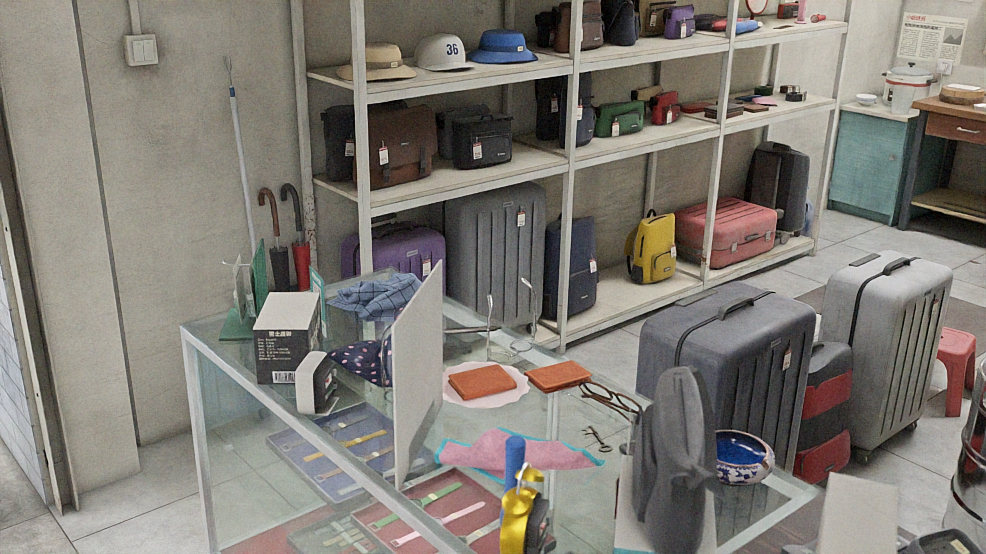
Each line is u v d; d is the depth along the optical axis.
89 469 3.062
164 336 3.258
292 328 1.732
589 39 3.720
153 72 2.963
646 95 4.340
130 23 2.874
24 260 2.702
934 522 2.996
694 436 1.111
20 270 2.703
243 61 3.144
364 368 1.831
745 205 4.935
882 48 5.783
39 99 2.632
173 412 3.369
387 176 3.265
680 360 2.511
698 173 4.956
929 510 3.053
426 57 3.324
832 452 3.065
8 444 3.283
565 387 1.770
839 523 0.971
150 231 3.112
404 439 1.463
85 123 2.730
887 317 3.059
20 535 2.869
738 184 5.224
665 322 2.570
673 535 1.077
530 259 3.811
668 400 1.178
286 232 3.448
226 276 3.343
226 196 3.251
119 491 3.081
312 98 3.352
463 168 3.522
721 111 4.242
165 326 3.249
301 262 3.362
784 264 5.041
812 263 5.061
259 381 1.767
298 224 3.338
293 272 3.519
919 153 5.397
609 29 3.935
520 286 3.817
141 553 2.799
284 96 3.279
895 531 0.960
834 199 5.852
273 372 1.761
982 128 5.060
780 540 1.370
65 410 2.950
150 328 3.215
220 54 3.086
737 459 1.545
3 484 3.108
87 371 2.958
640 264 4.467
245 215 3.319
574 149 3.692
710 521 1.165
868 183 5.654
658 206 4.821
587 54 3.676
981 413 2.653
